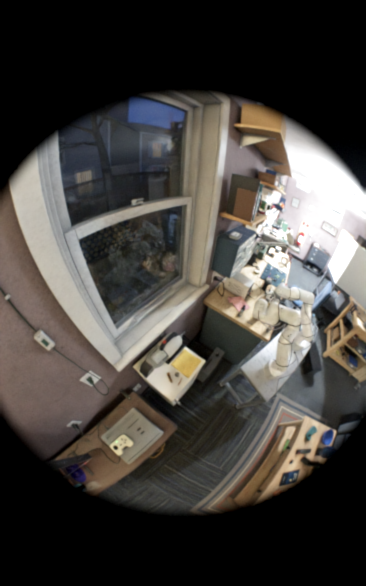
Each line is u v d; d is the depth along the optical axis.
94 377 0.555
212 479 0.697
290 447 0.592
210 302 1.202
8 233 0.121
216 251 0.914
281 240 2.042
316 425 0.645
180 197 0.580
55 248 0.225
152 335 0.756
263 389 0.830
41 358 0.296
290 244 1.174
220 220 0.780
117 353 0.608
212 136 0.355
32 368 0.269
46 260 0.218
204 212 0.657
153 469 0.772
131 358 0.664
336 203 1.790
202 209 0.652
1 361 0.164
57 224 0.256
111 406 0.856
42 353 0.296
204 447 0.967
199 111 0.258
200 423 1.147
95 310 0.516
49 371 0.334
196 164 0.483
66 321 0.344
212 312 1.277
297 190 2.407
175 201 0.553
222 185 0.595
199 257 0.858
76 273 0.381
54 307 0.295
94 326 0.430
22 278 0.190
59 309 0.310
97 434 0.617
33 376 0.275
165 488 0.616
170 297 0.941
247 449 0.908
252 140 0.412
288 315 0.650
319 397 1.157
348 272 1.331
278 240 2.057
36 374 0.286
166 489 0.607
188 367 0.809
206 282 1.107
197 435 1.059
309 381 1.346
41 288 0.243
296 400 1.208
